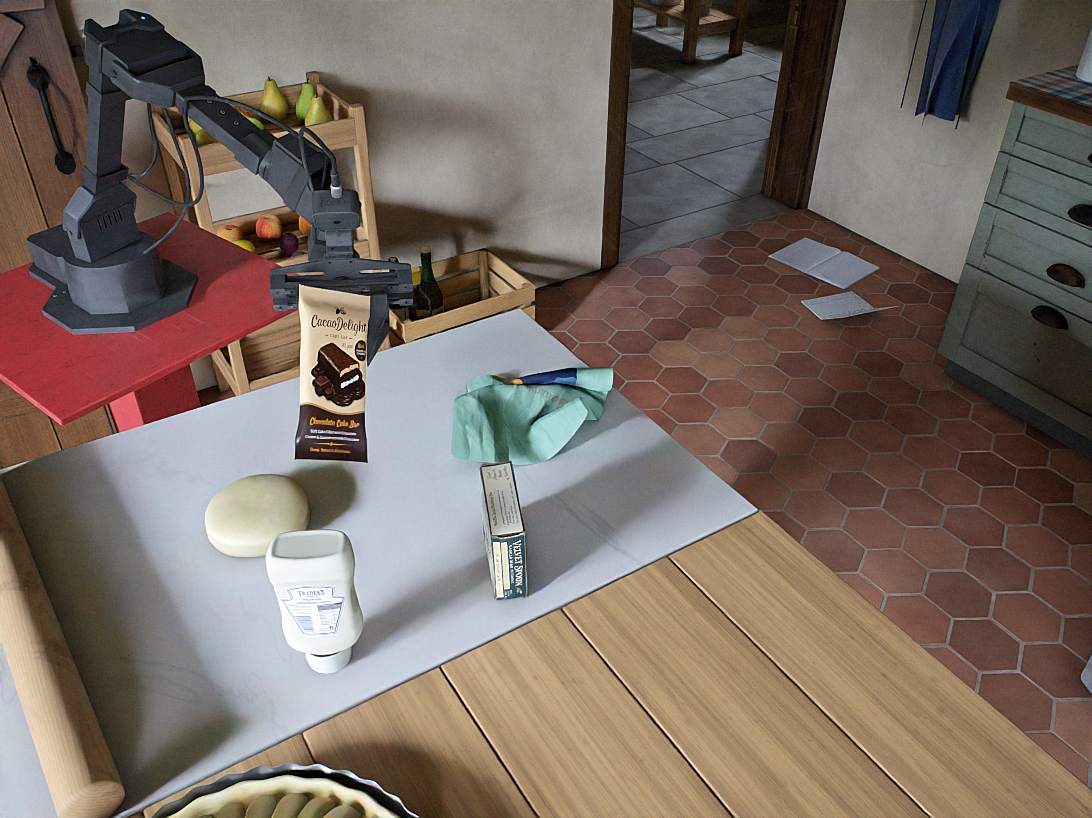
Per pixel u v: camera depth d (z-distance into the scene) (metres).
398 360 1.267
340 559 0.773
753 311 3.140
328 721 0.811
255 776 0.748
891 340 2.997
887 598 2.115
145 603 0.918
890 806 0.751
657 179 4.036
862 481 2.441
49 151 2.068
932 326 3.069
